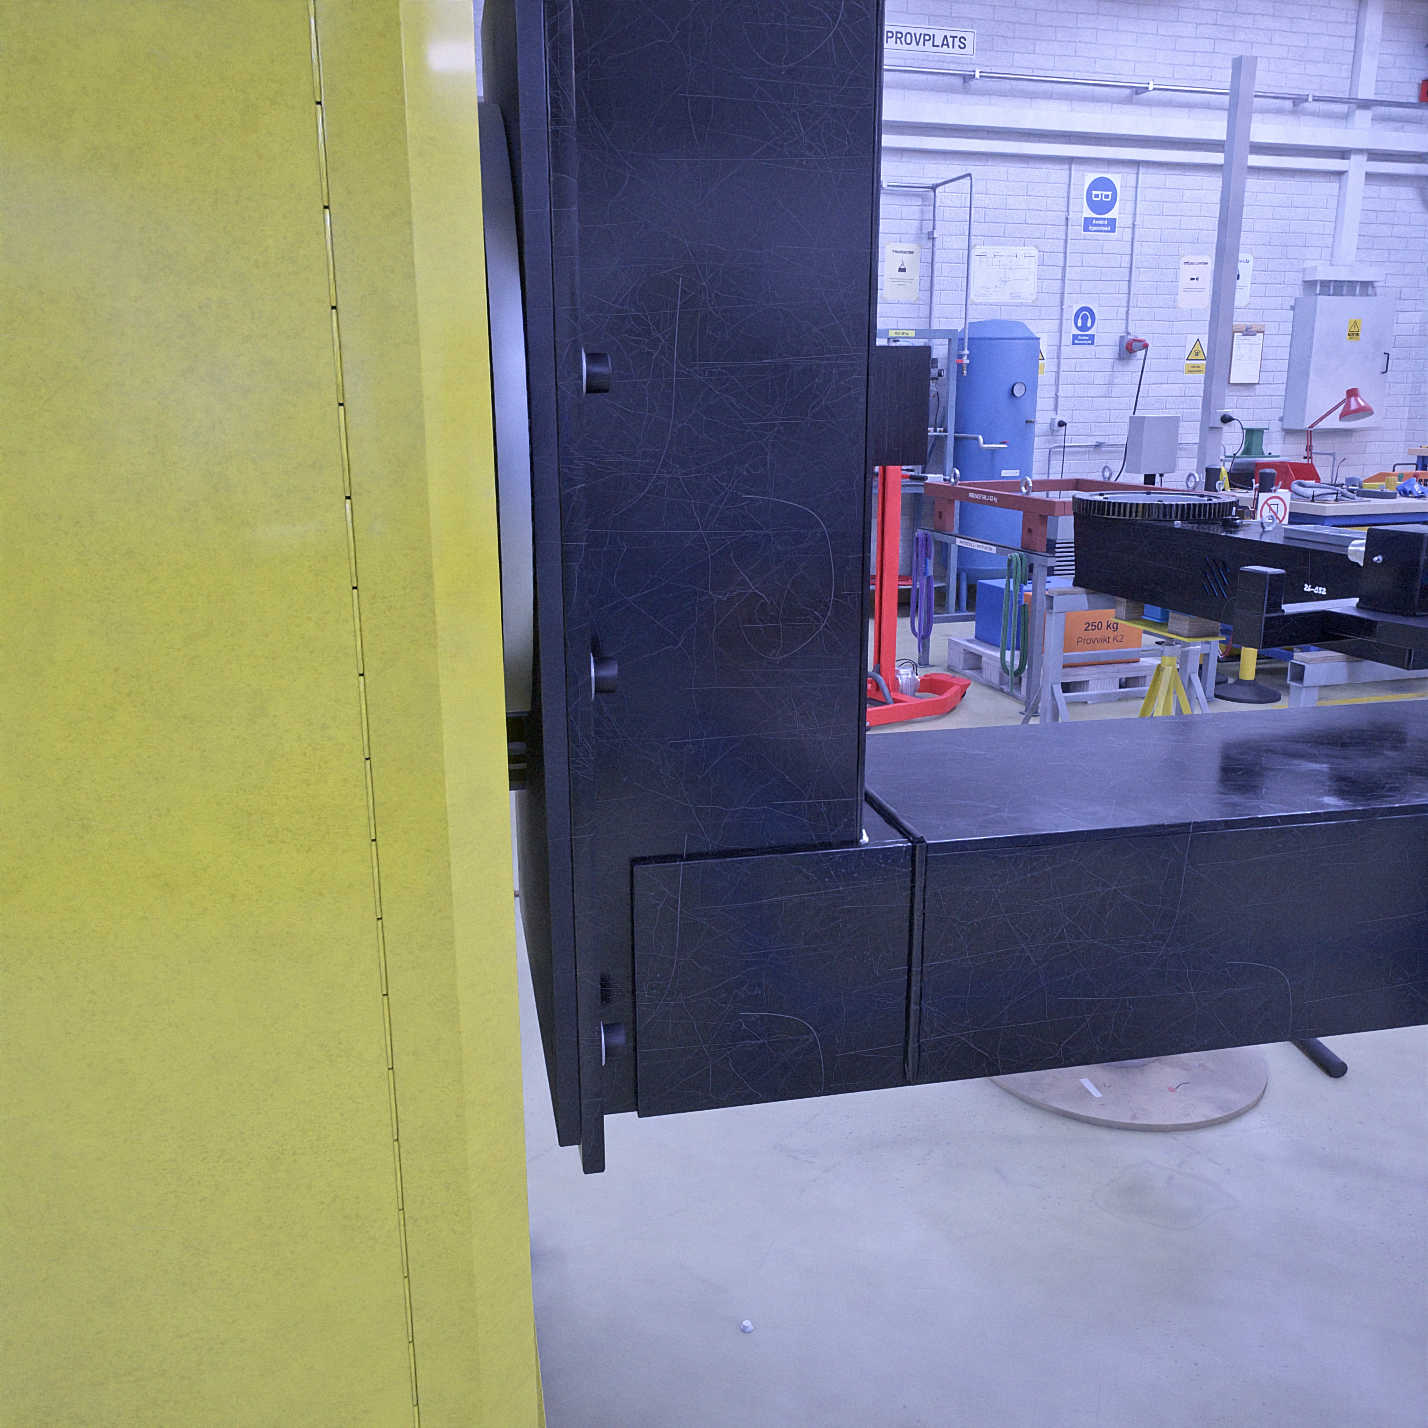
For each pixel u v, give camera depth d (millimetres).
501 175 955
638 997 1156
